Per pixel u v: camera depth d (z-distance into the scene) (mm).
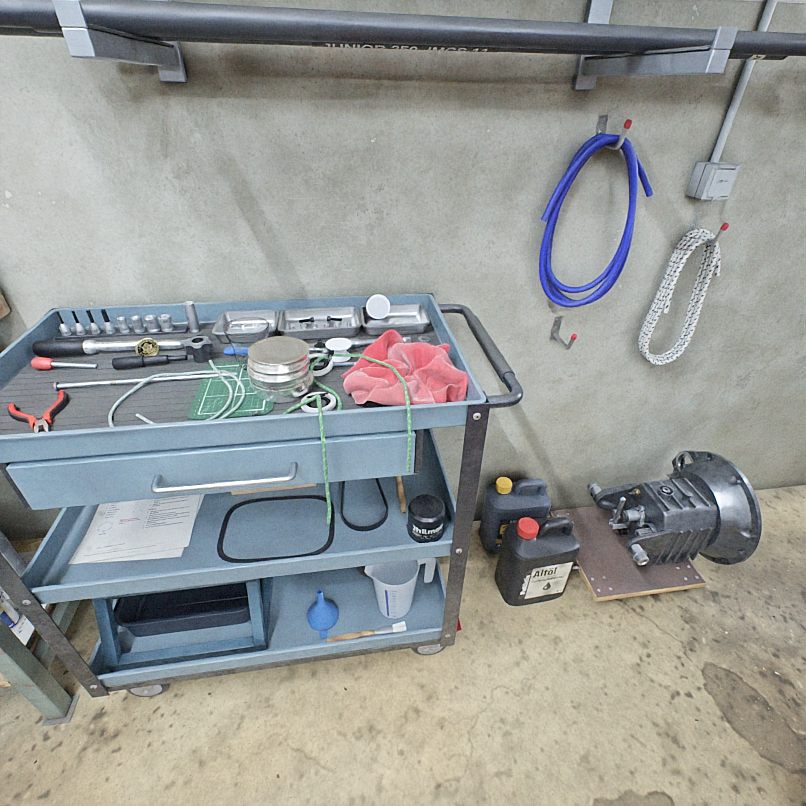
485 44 652
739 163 1023
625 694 1146
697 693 1151
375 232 990
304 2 762
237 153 869
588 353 1258
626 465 1546
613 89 903
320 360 883
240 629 1107
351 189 934
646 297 1184
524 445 1421
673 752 1048
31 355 871
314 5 766
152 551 910
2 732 1059
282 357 747
